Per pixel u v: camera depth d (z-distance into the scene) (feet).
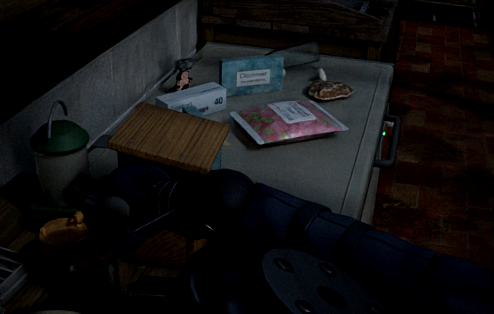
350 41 6.897
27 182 4.033
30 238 3.502
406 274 1.770
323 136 4.962
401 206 9.358
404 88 13.437
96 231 3.601
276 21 6.964
